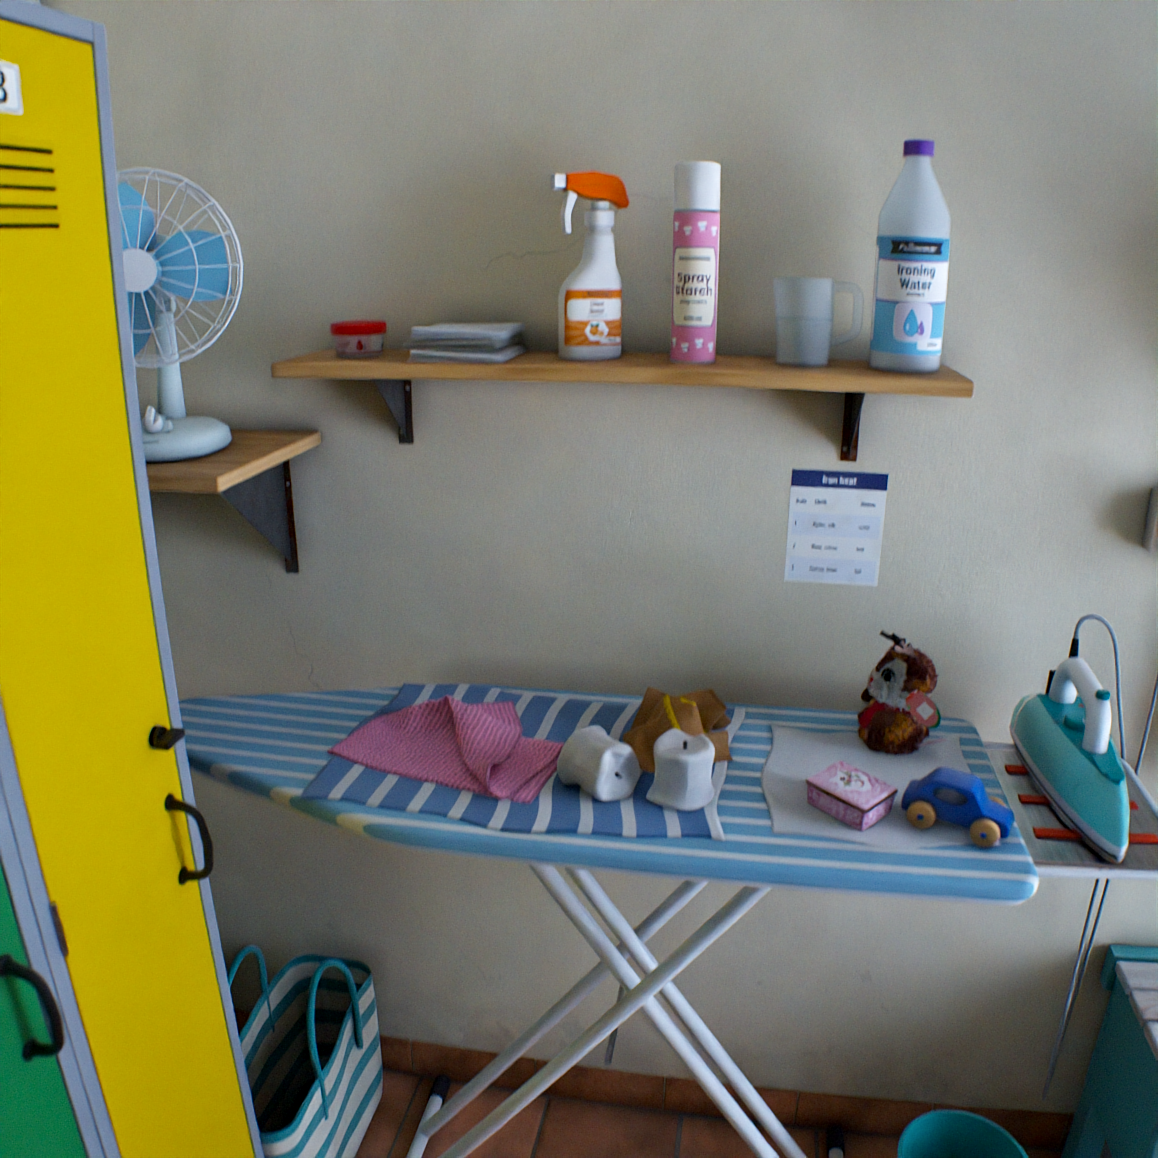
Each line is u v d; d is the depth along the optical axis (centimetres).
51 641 84.3
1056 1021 150.1
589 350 119.4
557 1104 172.0
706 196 111.1
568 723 133.2
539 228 126.4
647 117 119.4
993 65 109.8
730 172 119.8
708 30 114.7
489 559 142.5
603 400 132.1
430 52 121.5
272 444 131.7
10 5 72.1
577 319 117.9
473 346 118.9
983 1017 152.3
